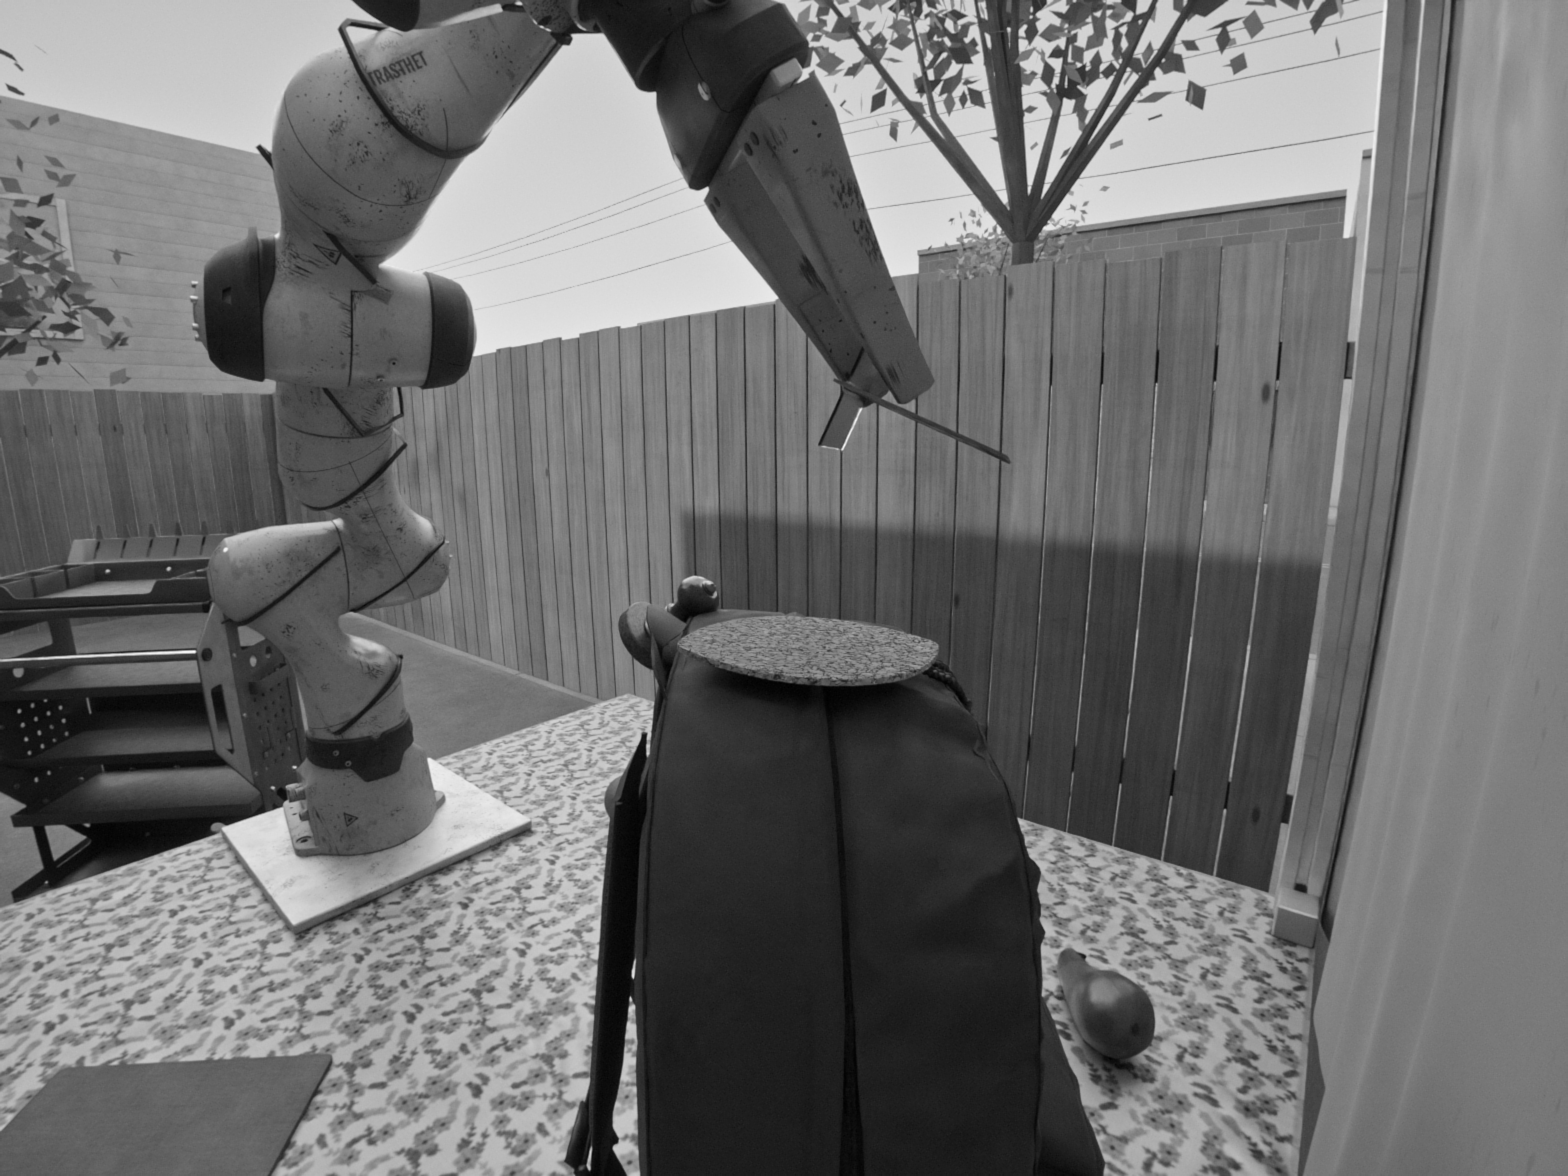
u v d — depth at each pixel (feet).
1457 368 1.311
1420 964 0.872
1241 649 6.038
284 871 2.484
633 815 0.840
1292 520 5.652
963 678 7.762
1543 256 0.726
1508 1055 0.540
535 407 11.708
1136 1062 1.725
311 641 2.447
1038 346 6.704
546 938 2.235
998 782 0.800
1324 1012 1.732
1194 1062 1.713
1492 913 0.601
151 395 17.335
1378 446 1.915
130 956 2.070
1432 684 1.108
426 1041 1.809
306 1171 1.441
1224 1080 1.655
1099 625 6.778
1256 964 2.042
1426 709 1.121
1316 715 2.110
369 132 1.366
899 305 0.841
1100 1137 1.527
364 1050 1.770
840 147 0.733
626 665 11.282
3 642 15.612
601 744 3.739
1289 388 5.514
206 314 1.645
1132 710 6.702
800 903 0.678
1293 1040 1.759
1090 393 6.486
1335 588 2.031
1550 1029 0.476
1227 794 6.330
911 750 0.811
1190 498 6.110
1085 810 7.132
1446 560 1.100
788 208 0.774
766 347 8.656
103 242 26.696
